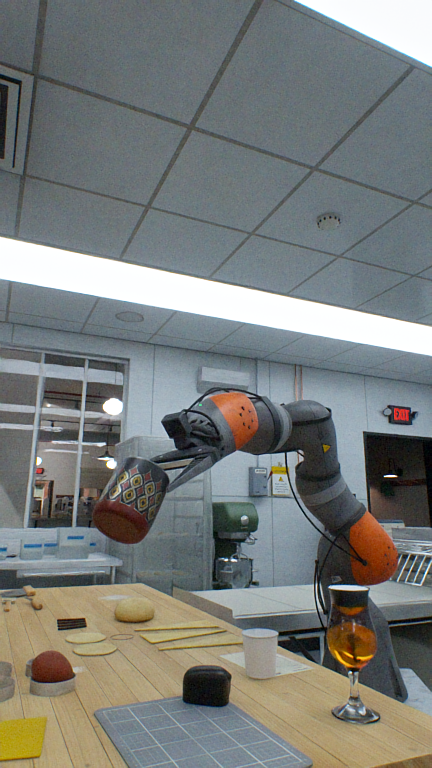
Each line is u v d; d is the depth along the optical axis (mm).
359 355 4909
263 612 1618
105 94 1868
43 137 2086
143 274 3260
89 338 4387
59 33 1631
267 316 3936
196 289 3472
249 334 4362
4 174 2318
